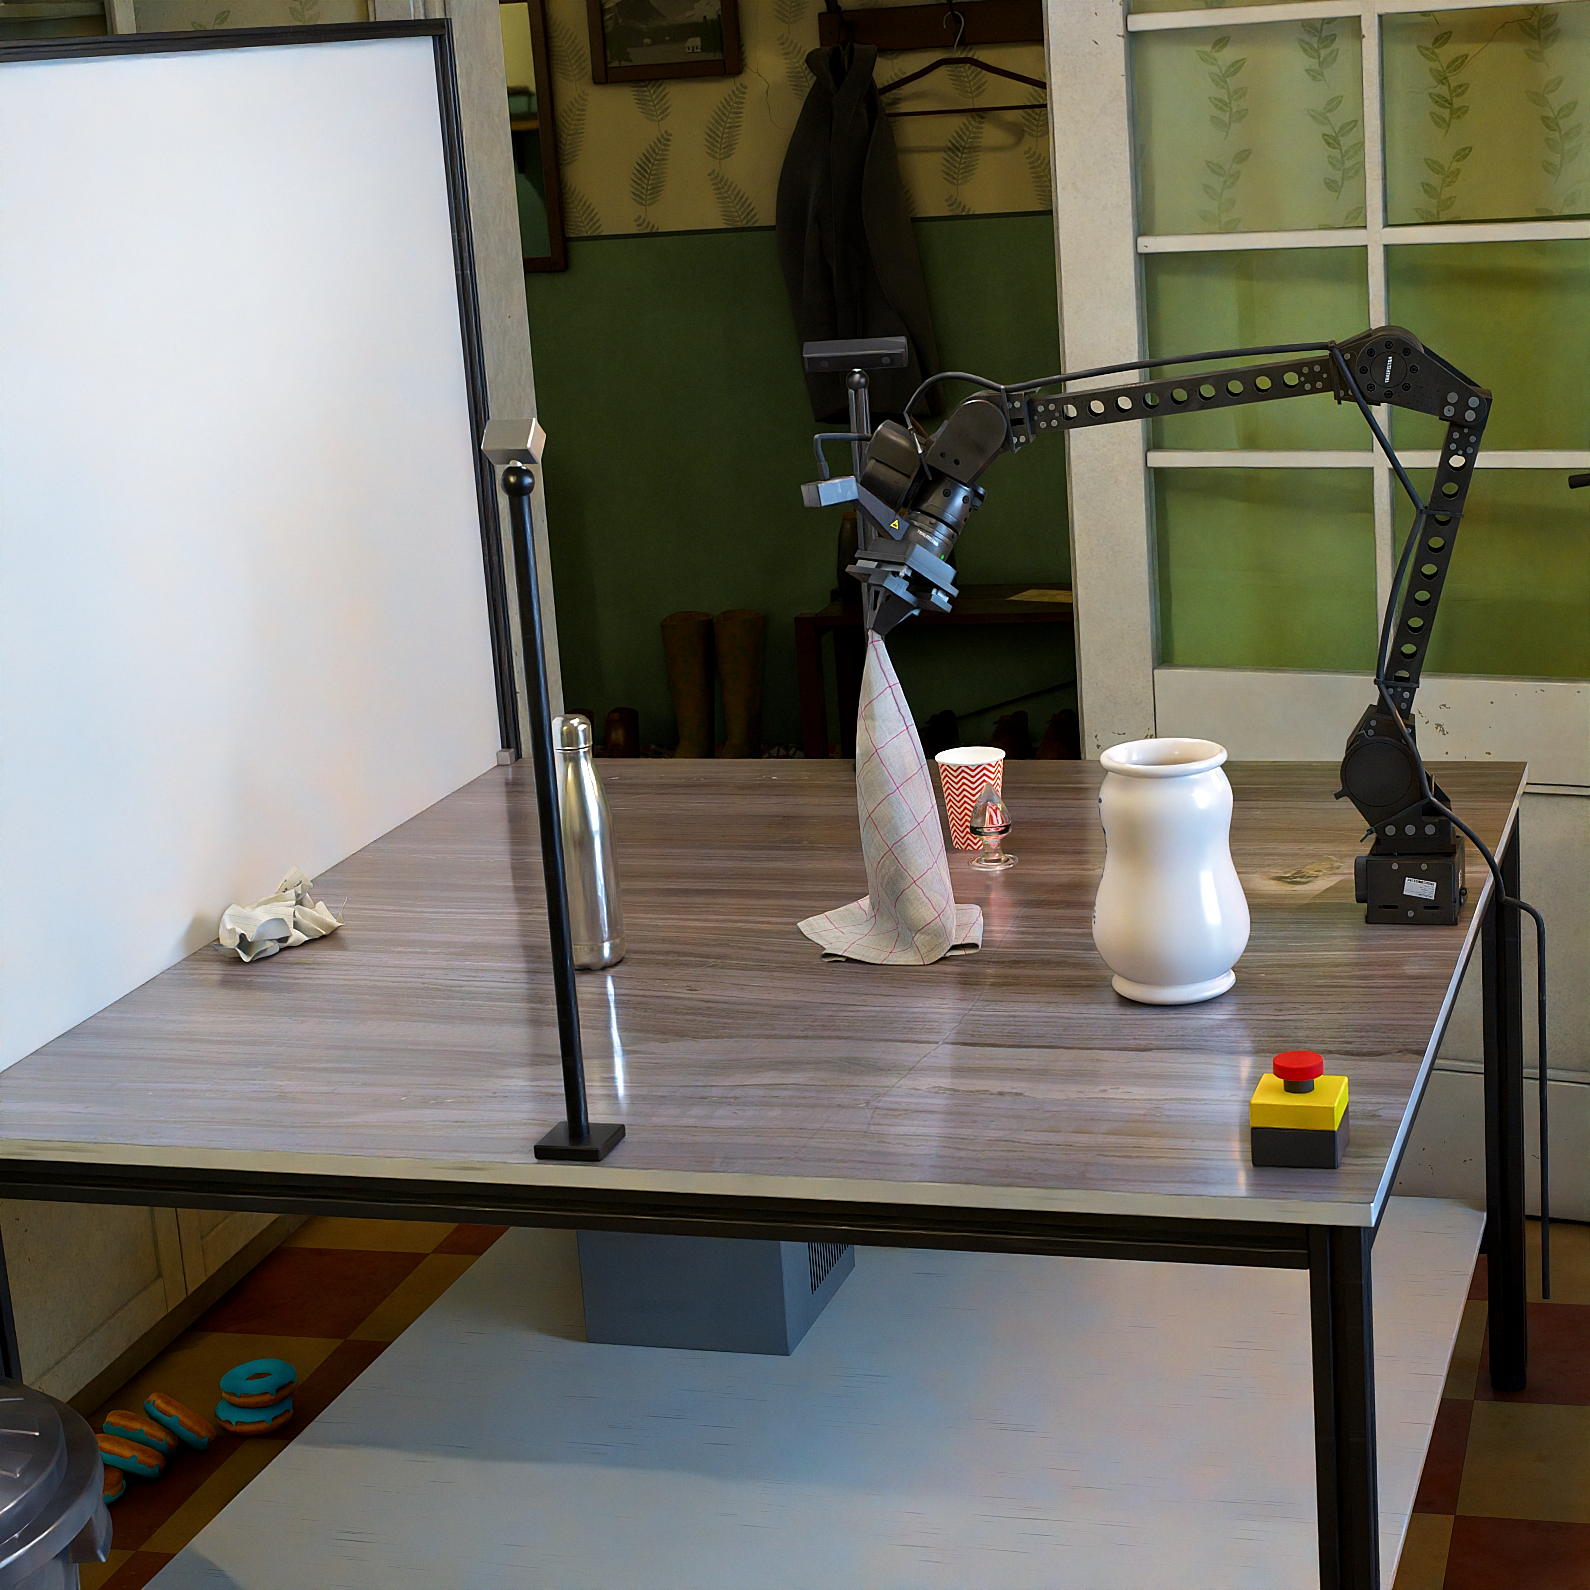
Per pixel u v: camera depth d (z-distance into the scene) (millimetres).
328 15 4536
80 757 3029
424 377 3776
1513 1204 3713
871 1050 2780
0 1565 2441
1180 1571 2932
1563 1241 4210
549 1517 3132
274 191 3403
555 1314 3632
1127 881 2815
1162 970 2811
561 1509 3148
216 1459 3853
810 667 6604
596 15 6712
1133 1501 3075
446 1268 4405
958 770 3390
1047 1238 2448
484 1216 2600
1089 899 3198
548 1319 3619
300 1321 4257
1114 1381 3346
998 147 6567
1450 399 2904
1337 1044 2705
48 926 2976
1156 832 2787
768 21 6634
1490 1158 3707
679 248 6817
